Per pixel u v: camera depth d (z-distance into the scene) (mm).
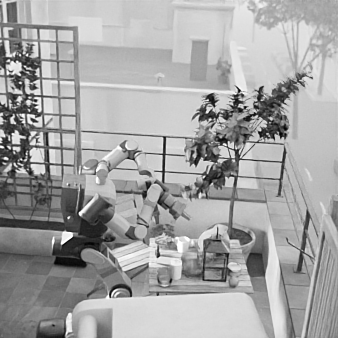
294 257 3719
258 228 4701
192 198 4631
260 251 4791
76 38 4099
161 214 4714
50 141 8345
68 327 3248
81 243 3012
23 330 3701
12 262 4486
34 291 4124
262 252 4757
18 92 6761
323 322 2000
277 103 3908
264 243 4663
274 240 3959
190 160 4084
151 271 3163
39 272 4366
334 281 1872
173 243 3479
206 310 1924
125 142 3219
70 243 3000
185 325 1844
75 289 4171
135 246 3919
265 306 4068
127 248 3884
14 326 3736
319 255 2107
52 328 3231
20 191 4722
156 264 3236
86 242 3052
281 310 3568
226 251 3013
